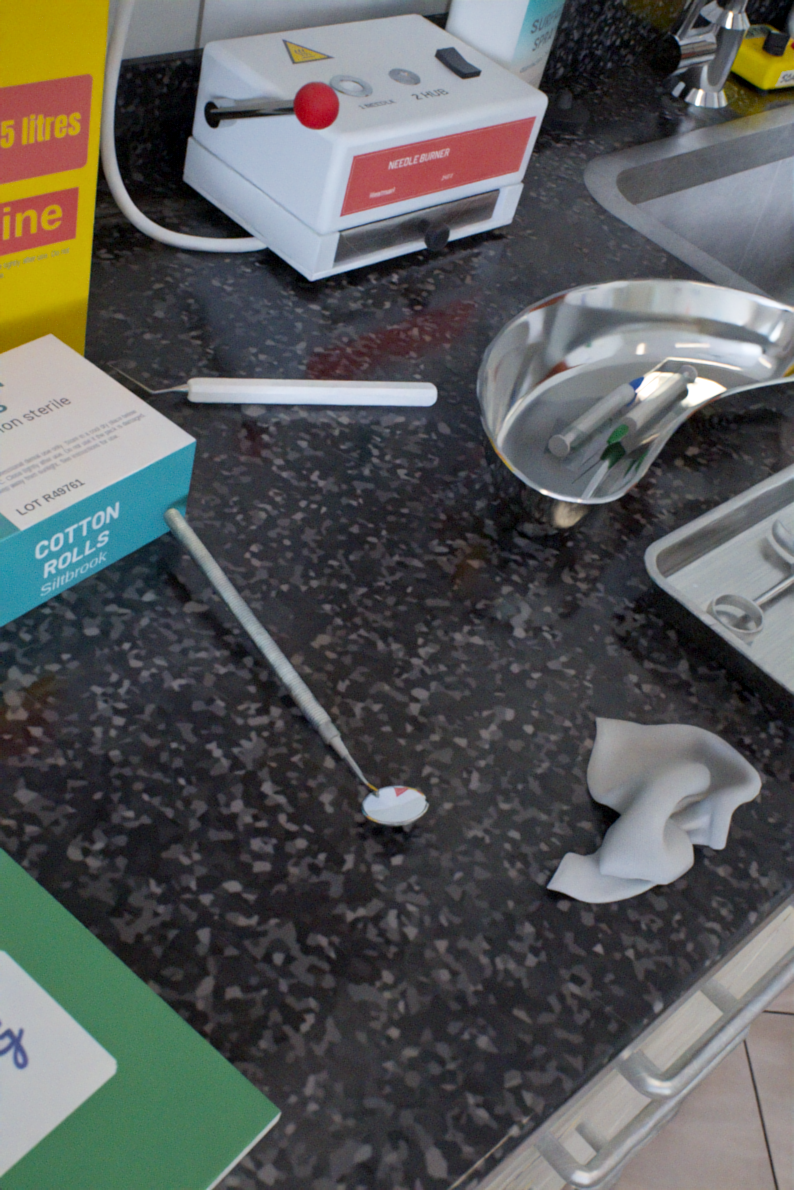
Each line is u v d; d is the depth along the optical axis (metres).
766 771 0.519
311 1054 0.396
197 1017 0.396
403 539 0.569
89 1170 0.353
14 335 0.562
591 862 0.460
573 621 0.556
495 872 0.457
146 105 0.720
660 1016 0.436
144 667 0.488
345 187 0.656
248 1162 0.369
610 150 0.897
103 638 0.493
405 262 0.734
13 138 0.496
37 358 0.530
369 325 0.681
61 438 0.498
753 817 0.500
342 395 0.621
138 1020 0.385
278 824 0.451
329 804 0.462
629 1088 0.900
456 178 0.715
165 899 0.422
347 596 0.537
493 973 0.429
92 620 0.498
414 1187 0.375
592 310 0.683
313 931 0.425
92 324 0.630
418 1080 0.397
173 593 0.517
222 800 0.453
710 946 0.455
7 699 0.464
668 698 0.536
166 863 0.431
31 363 0.526
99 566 0.515
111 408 0.518
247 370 0.631
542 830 0.474
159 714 0.474
